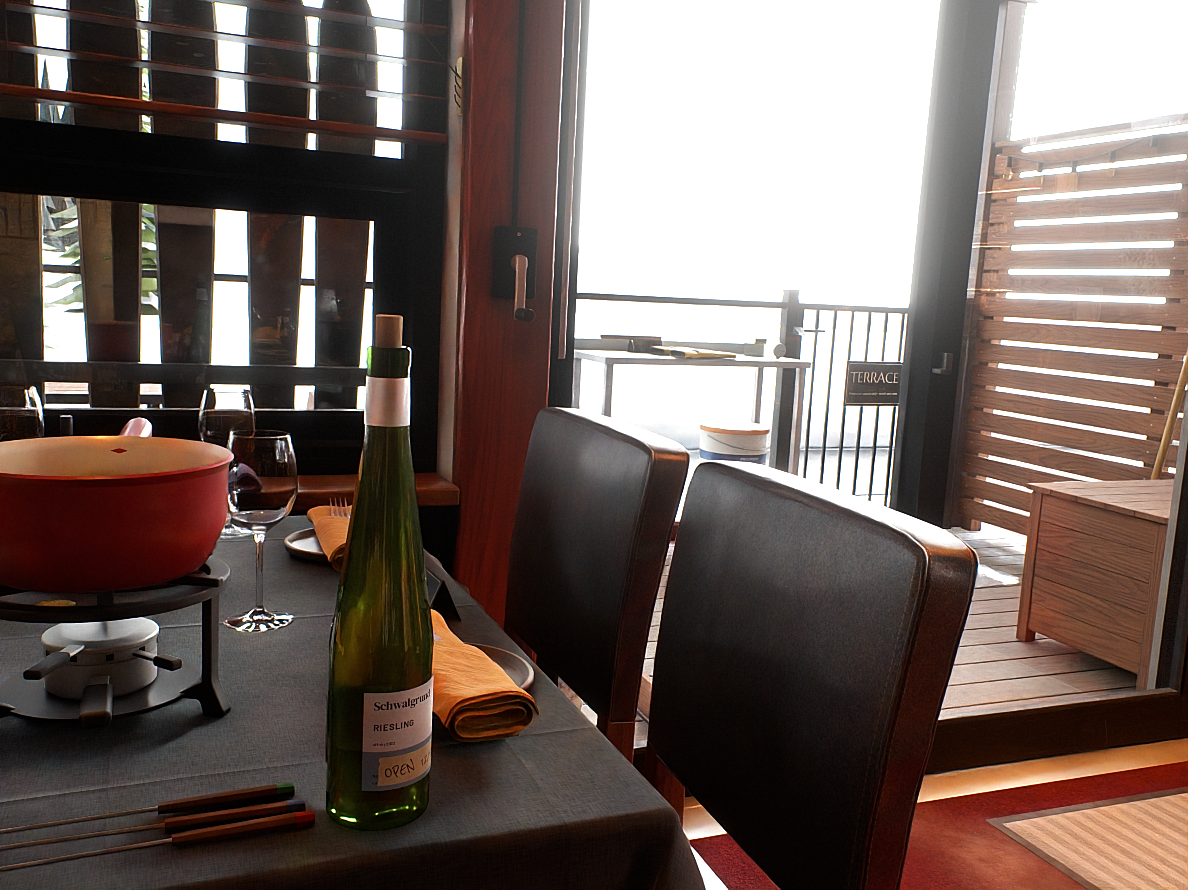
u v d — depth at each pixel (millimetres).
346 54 1769
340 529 1412
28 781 791
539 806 787
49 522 807
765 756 1058
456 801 788
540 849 751
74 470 979
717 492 1229
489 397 1878
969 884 2142
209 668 907
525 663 1023
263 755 848
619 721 1408
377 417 715
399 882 713
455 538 1909
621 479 1416
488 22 1776
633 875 786
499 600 1946
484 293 1845
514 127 1819
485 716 886
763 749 1063
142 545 836
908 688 905
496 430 1892
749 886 2086
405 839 732
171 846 711
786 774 1022
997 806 2479
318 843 722
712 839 2255
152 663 927
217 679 919
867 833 917
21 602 1194
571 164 1988
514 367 1887
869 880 925
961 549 922
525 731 916
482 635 1156
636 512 1371
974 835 2338
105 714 807
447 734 902
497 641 1140
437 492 1857
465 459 1879
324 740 880
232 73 1686
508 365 1882
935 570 901
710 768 1162
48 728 880
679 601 1271
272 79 1717
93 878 672
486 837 741
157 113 1667
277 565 1390
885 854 927
